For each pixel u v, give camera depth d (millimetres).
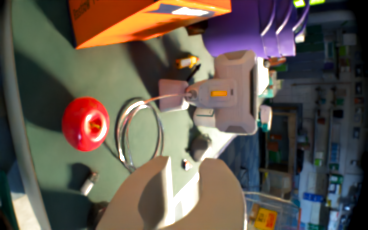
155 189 118
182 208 1648
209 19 648
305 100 3873
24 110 254
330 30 2719
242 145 3155
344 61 3119
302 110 3957
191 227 76
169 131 550
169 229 76
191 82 649
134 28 282
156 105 501
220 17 614
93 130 289
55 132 294
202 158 658
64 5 299
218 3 273
